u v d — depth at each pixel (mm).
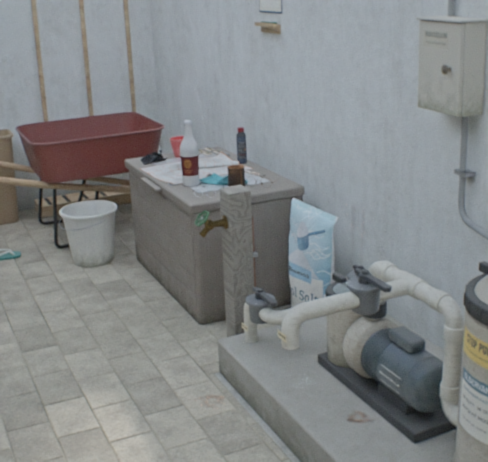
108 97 5025
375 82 2808
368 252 3054
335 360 2532
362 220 3055
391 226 2874
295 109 3409
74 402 2703
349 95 2985
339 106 3067
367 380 2441
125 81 5046
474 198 2416
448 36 2239
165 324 3290
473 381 1806
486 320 1724
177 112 4842
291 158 3525
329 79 3101
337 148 3137
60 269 3950
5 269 3976
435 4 2421
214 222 2806
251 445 2423
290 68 3386
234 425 2535
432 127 2549
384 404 2301
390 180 2829
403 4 2572
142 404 2679
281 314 2599
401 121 2703
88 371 2916
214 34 4095
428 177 2616
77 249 3926
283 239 3326
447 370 2058
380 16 2705
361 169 2998
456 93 2253
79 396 2743
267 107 3662
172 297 3561
